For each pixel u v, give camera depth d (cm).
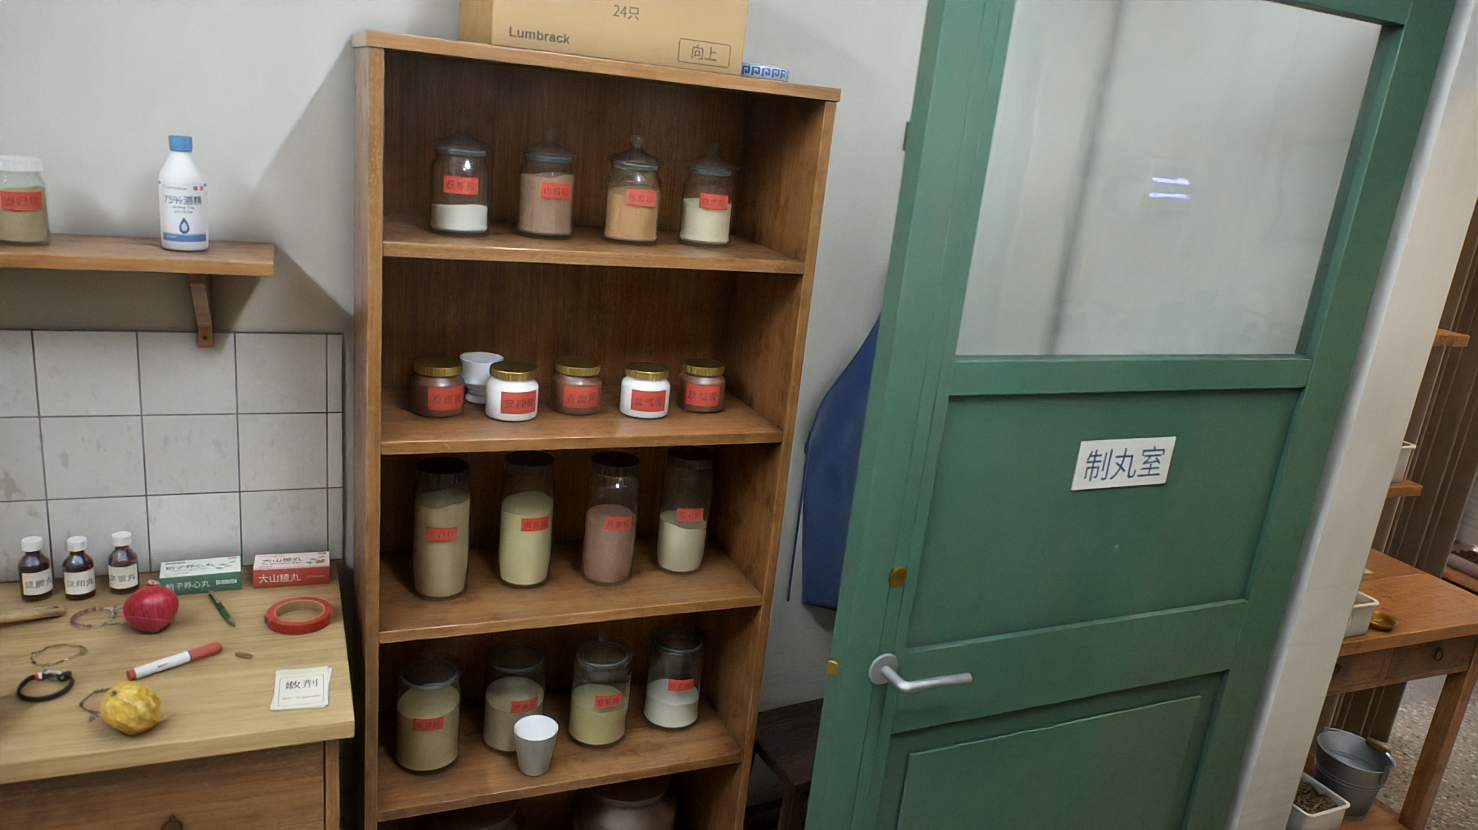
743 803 216.7
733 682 217.0
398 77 178.6
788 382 191.0
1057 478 157.8
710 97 201.1
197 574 181.4
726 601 199.9
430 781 193.9
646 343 211.5
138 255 156.4
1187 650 182.6
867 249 226.0
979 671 161.8
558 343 204.2
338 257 184.6
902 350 136.9
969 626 159.5
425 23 178.6
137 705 141.2
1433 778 256.9
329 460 194.1
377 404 162.4
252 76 171.0
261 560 189.0
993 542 156.2
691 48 168.1
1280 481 179.5
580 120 192.8
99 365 174.5
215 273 159.5
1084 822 186.1
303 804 156.4
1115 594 171.7
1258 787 205.6
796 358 189.2
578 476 214.5
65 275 169.2
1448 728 252.9
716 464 223.7
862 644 149.7
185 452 183.9
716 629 225.2
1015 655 164.2
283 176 177.3
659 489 222.9
